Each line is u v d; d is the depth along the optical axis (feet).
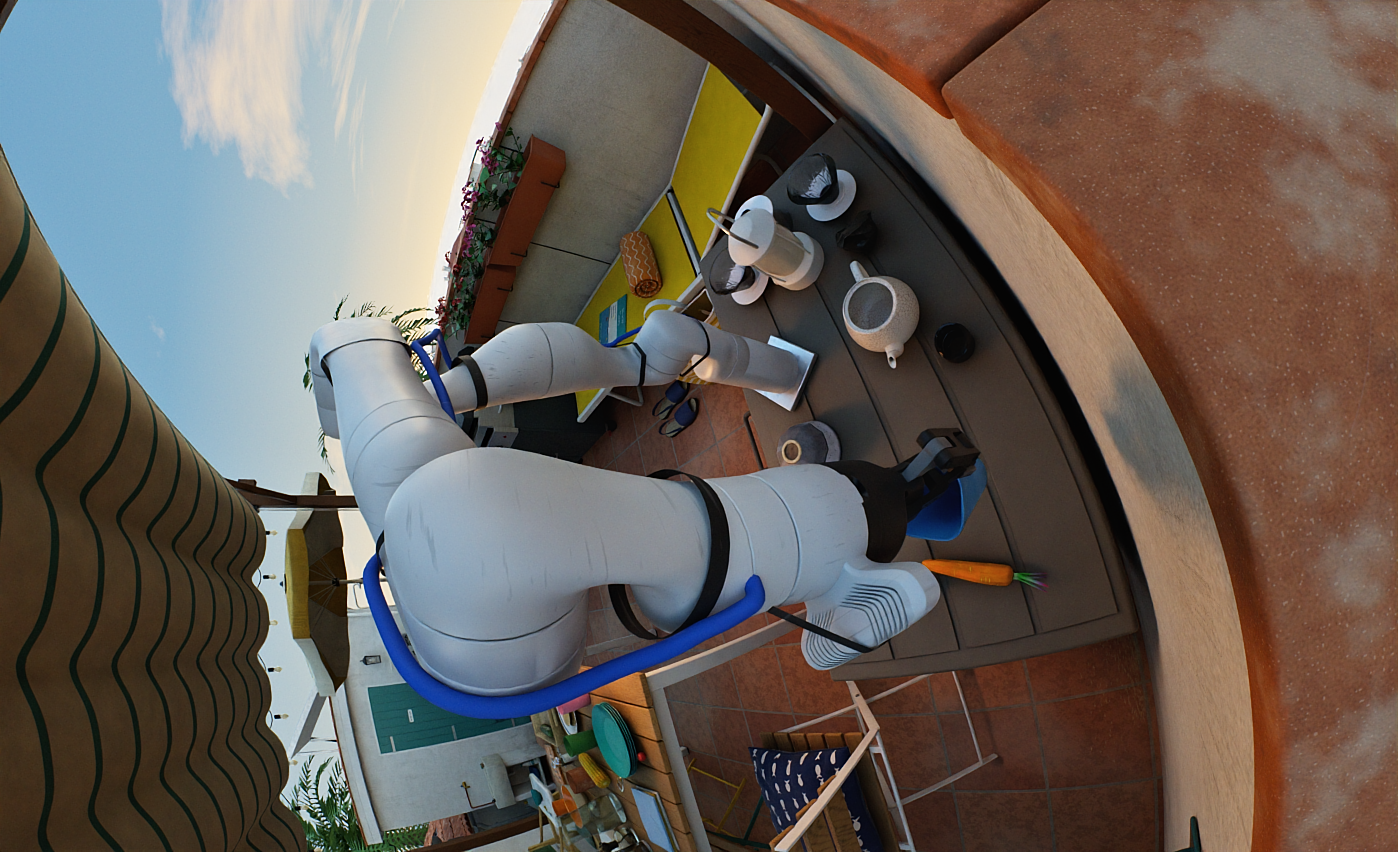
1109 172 0.184
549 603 0.338
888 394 2.060
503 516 0.321
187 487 2.619
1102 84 0.166
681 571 0.422
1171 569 0.576
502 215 4.864
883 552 0.662
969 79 0.258
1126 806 1.484
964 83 0.263
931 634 1.774
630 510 0.427
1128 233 0.182
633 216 5.717
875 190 2.068
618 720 2.893
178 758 1.425
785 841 1.299
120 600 1.246
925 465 0.722
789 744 2.714
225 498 3.636
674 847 2.318
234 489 4.348
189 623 2.254
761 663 4.904
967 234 1.906
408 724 11.328
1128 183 0.174
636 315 5.664
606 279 6.470
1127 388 0.501
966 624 1.639
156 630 1.676
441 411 0.634
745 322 2.925
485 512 0.316
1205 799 0.317
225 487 3.777
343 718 9.689
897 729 3.359
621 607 0.572
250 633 3.796
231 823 1.607
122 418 1.494
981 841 2.353
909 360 1.963
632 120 4.201
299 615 5.425
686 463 6.289
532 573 0.315
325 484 8.256
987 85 0.246
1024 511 1.485
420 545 0.288
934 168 1.196
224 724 2.426
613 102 3.899
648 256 5.051
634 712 2.813
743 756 5.012
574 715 3.761
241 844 1.738
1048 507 1.400
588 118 4.015
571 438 7.505
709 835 3.356
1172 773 0.859
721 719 5.425
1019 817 2.170
